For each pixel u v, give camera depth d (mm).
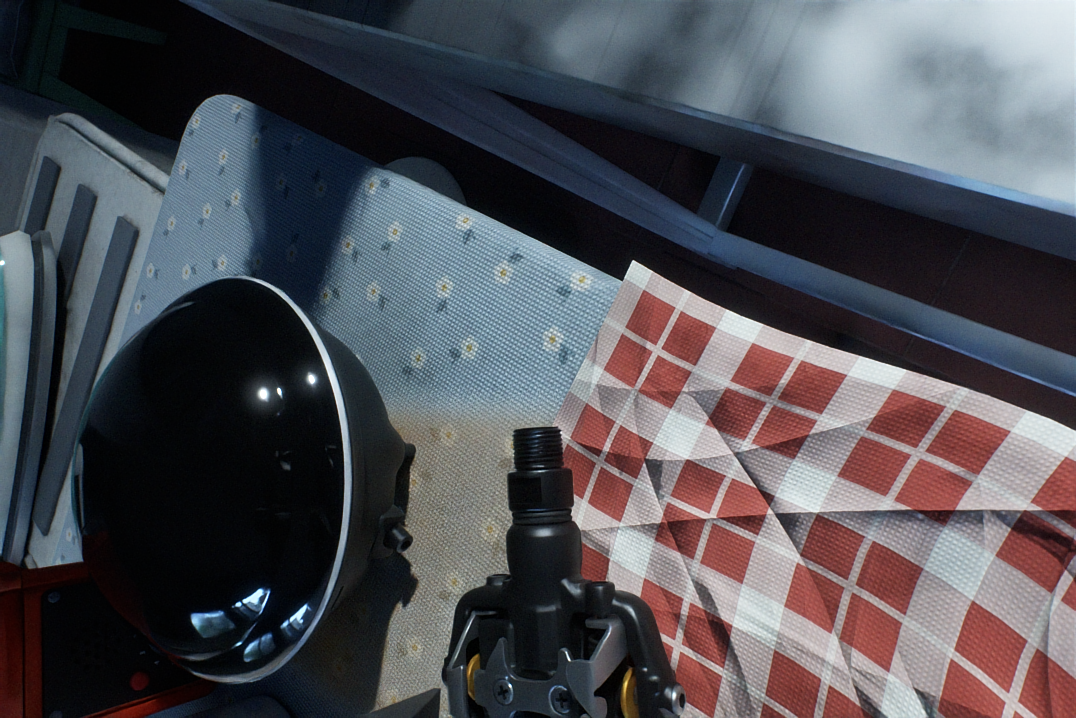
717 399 187
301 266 291
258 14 336
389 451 223
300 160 296
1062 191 130
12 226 552
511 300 229
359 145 1589
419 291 252
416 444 248
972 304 904
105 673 261
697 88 172
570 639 183
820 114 155
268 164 309
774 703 174
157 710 275
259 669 206
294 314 210
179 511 188
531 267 225
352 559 205
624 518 200
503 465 226
